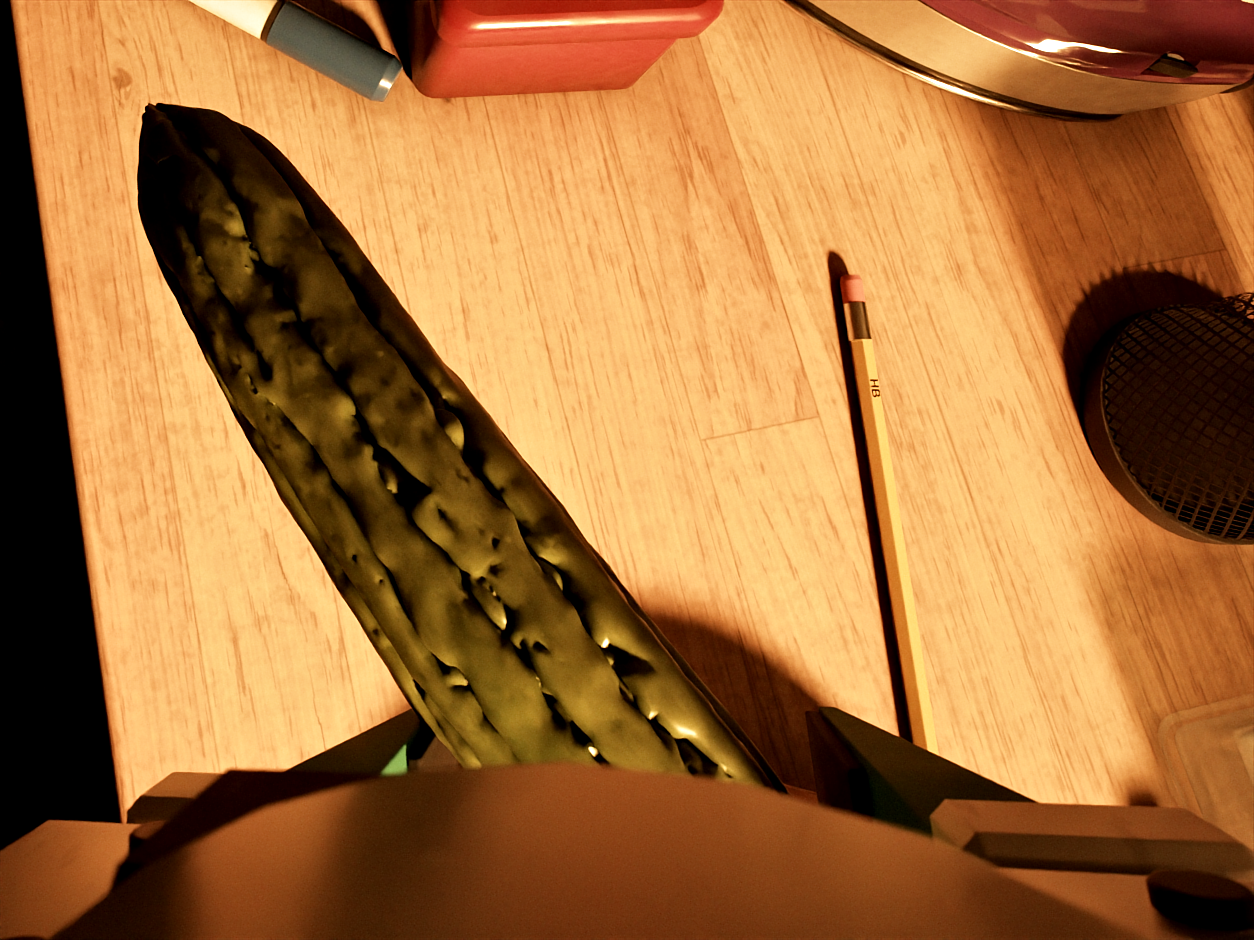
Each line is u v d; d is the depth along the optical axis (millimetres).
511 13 322
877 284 379
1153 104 388
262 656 328
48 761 1102
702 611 342
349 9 392
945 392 370
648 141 387
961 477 362
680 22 329
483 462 158
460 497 153
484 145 381
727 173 386
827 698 338
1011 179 395
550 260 371
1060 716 343
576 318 366
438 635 148
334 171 374
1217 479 366
